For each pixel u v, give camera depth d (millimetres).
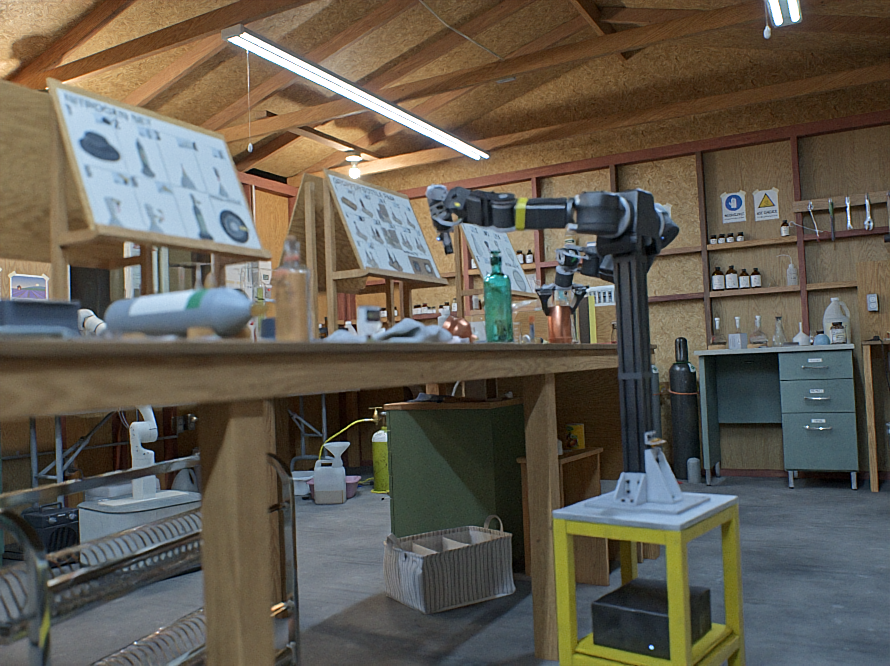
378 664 2144
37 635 1273
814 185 4996
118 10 3621
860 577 2730
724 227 5263
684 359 5137
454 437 3141
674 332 5415
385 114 4331
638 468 1854
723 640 1843
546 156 5892
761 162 5154
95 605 1541
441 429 3170
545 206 1781
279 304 1339
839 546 3175
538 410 2146
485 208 1847
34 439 3712
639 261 1874
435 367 1562
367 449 6636
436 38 4853
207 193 1622
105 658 1713
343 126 5636
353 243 2053
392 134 5796
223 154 1734
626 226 1809
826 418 4431
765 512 3925
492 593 2703
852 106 4892
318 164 6081
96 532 3125
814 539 3315
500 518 3084
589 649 1795
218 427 1085
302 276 1324
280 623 2528
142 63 4215
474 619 2491
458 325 2329
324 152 5959
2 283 3962
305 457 5490
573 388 3419
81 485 1677
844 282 4825
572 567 1822
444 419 3164
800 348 4481
